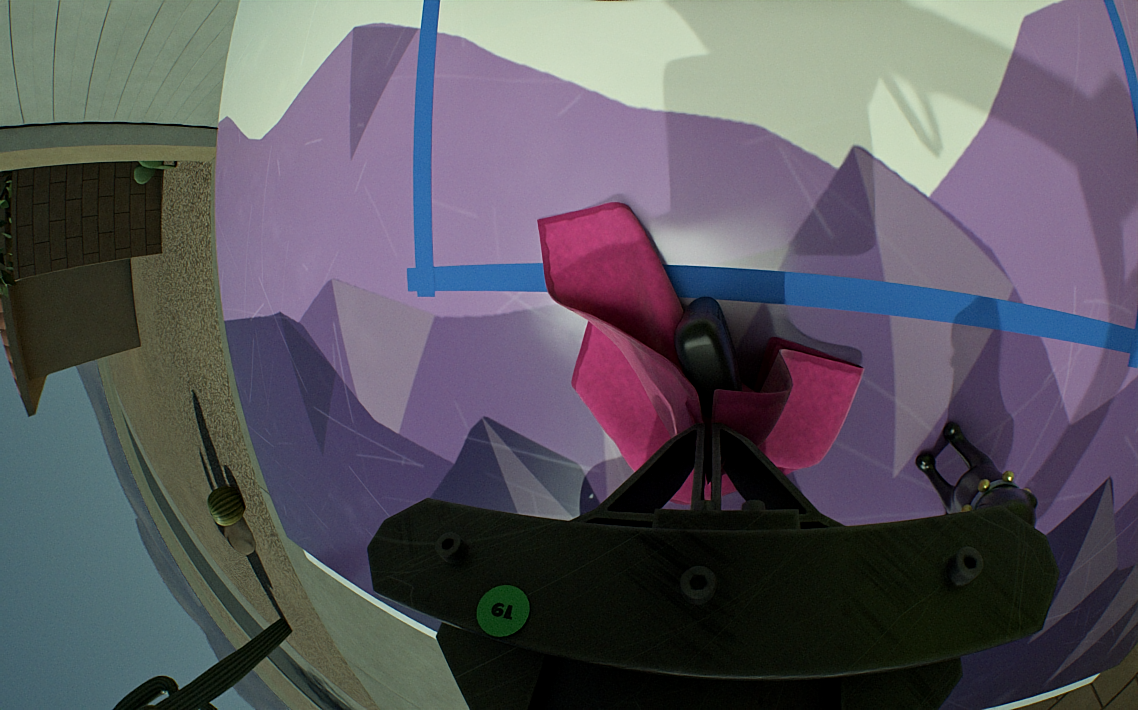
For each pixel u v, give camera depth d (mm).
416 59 221
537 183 216
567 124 200
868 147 144
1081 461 108
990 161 113
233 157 344
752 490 99
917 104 124
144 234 2476
